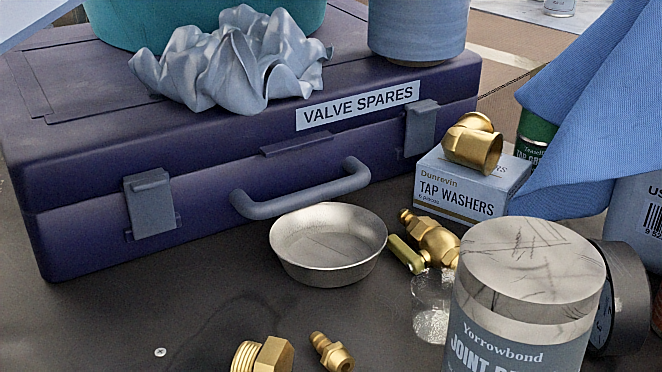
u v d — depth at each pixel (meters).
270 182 0.575
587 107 0.460
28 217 0.475
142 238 0.516
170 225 0.524
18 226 0.581
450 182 0.575
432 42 0.586
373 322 0.476
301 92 0.537
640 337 0.408
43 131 0.494
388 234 0.574
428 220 0.543
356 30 0.719
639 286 0.405
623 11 0.508
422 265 0.515
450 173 0.572
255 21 0.554
